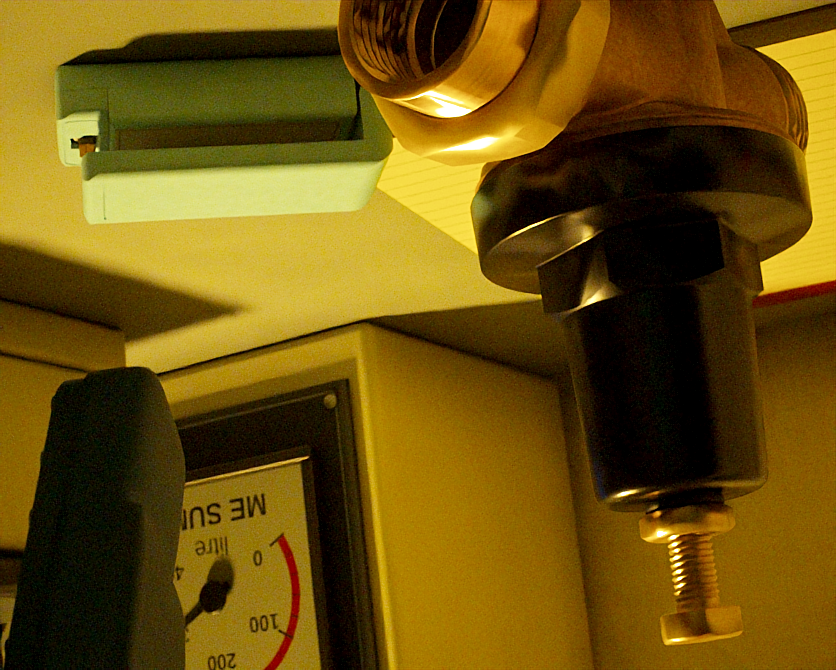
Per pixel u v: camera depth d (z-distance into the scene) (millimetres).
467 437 768
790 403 816
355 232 598
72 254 585
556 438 854
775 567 806
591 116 346
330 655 682
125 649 145
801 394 814
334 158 435
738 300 355
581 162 341
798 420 813
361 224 590
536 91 321
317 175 439
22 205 531
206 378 751
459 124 332
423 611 698
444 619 712
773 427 819
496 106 326
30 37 412
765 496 815
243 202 453
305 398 718
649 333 347
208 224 571
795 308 783
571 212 342
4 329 621
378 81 327
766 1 440
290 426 719
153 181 429
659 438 344
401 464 710
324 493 705
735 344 351
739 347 352
